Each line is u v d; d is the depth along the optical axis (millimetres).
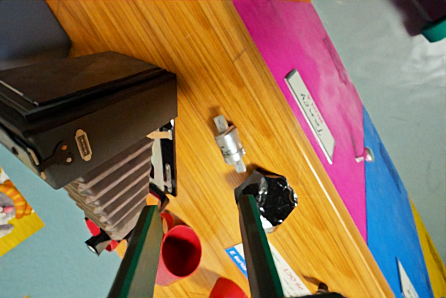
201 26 215
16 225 404
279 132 220
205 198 338
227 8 201
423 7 603
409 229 639
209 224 364
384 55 826
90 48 327
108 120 193
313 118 351
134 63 249
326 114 425
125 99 202
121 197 271
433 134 851
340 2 827
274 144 229
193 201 359
